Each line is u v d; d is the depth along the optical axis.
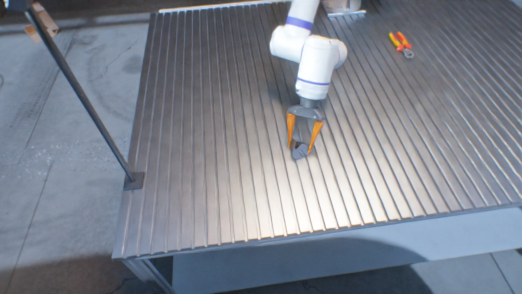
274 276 1.472
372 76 1.329
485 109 1.196
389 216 0.938
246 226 0.932
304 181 1.021
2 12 3.453
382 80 1.312
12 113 2.518
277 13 1.658
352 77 1.329
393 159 1.065
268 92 1.303
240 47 1.481
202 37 1.539
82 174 2.138
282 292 1.647
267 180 1.027
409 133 1.133
